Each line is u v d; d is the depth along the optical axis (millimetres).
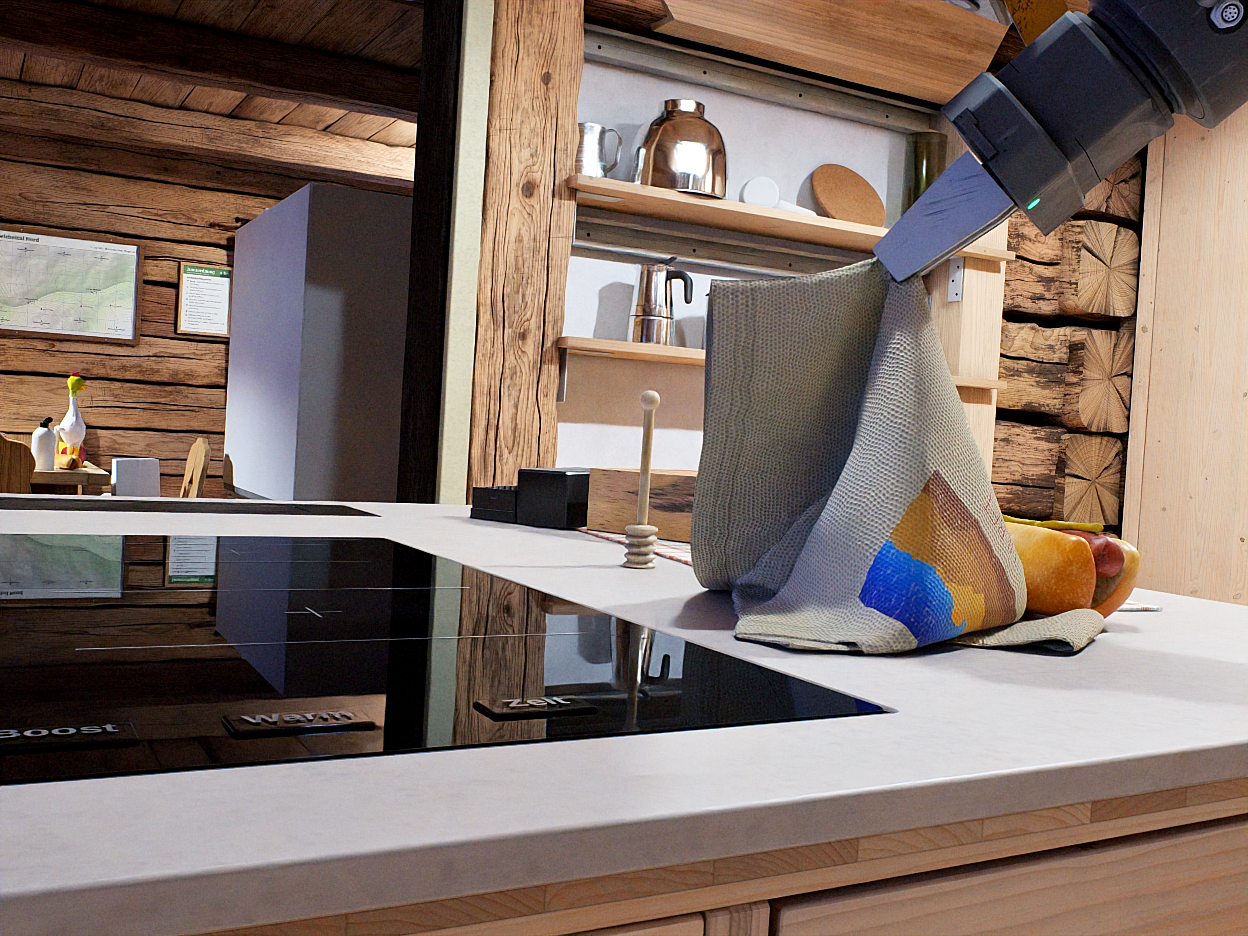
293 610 499
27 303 5102
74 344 5209
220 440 5542
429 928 250
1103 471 2894
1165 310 2813
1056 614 585
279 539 776
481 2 2032
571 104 2138
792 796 279
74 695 332
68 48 3503
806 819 279
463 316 2047
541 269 2128
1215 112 481
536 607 549
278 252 3923
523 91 2091
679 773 293
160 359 5391
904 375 524
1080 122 475
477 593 583
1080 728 367
